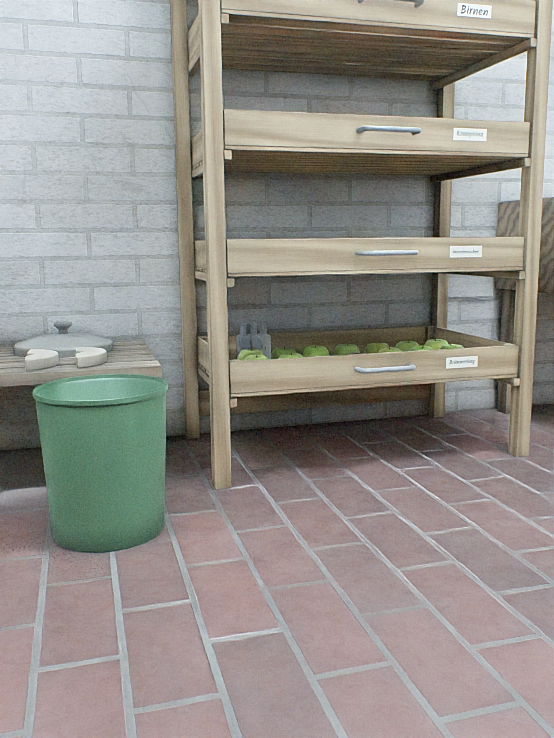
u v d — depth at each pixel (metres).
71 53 1.862
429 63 1.917
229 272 1.575
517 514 1.480
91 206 1.939
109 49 1.886
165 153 1.970
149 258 2.005
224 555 1.300
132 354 1.767
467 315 2.319
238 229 2.062
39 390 1.382
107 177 1.938
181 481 1.707
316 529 1.414
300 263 1.618
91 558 1.292
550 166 2.313
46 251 1.926
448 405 2.356
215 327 1.580
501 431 2.123
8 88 1.834
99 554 1.310
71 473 1.286
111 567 1.257
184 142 1.934
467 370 1.786
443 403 2.296
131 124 1.933
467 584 1.181
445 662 0.963
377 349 1.926
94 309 1.987
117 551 1.320
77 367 1.569
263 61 1.877
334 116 1.583
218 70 1.490
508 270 1.773
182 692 0.905
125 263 1.989
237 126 1.527
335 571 1.233
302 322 2.165
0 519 1.483
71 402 1.248
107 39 1.880
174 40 1.883
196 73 1.958
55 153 1.891
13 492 1.644
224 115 1.516
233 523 1.448
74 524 1.309
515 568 1.237
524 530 1.398
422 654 0.982
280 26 1.584
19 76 1.837
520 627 1.048
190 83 1.958
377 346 1.929
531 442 2.004
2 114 1.840
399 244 1.678
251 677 0.935
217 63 1.487
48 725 0.845
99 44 1.877
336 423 2.237
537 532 1.388
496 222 2.292
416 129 1.599
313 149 1.582
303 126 1.567
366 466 1.806
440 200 2.175
